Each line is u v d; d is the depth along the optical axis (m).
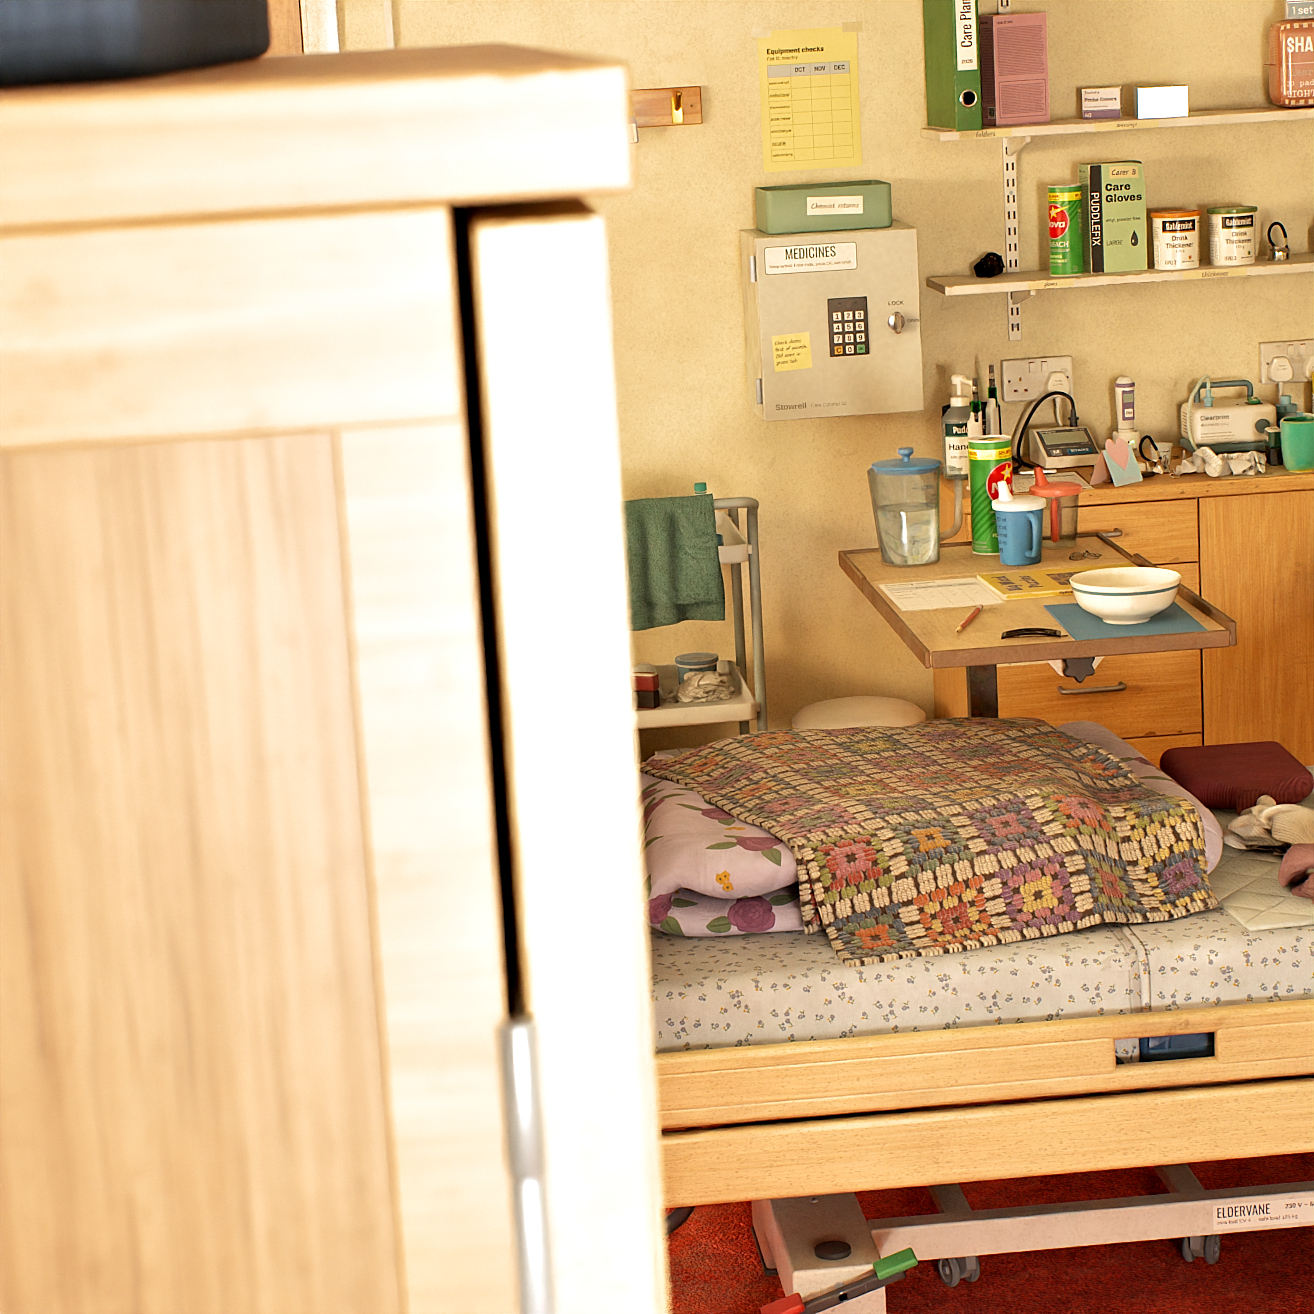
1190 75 6.324
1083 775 4.308
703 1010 3.906
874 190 6.105
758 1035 3.918
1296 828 4.281
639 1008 0.457
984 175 6.327
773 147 6.276
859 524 6.450
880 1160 3.909
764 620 6.473
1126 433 6.339
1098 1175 4.837
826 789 4.263
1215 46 6.317
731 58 6.235
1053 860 4.037
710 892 4.066
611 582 0.444
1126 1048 3.969
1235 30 6.314
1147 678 6.068
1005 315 6.389
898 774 4.323
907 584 4.625
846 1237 4.101
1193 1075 3.923
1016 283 6.143
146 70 0.495
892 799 4.164
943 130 6.130
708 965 3.982
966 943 3.988
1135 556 4.687
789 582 6.461
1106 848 4.095
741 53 6.235
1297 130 6.366
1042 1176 4.846
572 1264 0.464
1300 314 6.444
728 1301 4.447
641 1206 0.463
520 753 0.448
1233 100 6.342
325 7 6.129
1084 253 6.251
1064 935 4.027
